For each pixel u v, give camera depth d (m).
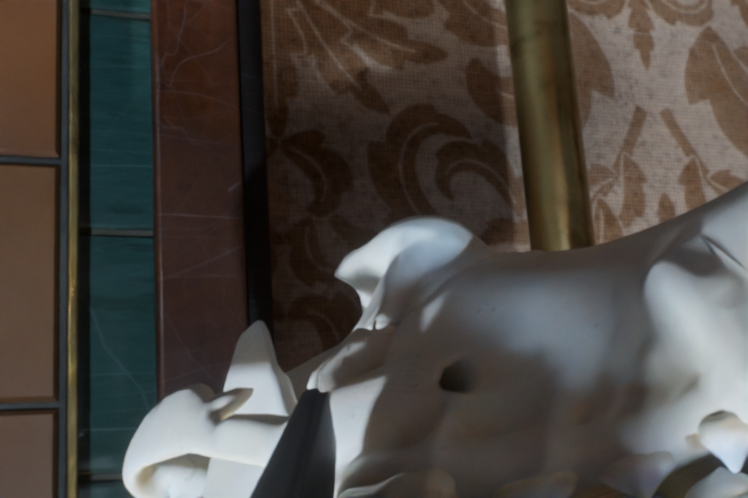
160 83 0.431
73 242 0.387
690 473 0.115
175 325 0.409
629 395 0.104
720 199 0.108
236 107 0.442
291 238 0.449
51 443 0.370
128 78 0.432
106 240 0.412
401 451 0.122
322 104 0.471
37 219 0.387
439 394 0.127
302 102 0.467
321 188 0.460
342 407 0.135
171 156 0.425
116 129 0.425
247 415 0.147
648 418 0.097
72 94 0.401
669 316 0.102
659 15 0.562
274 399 0.160
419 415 0.127
